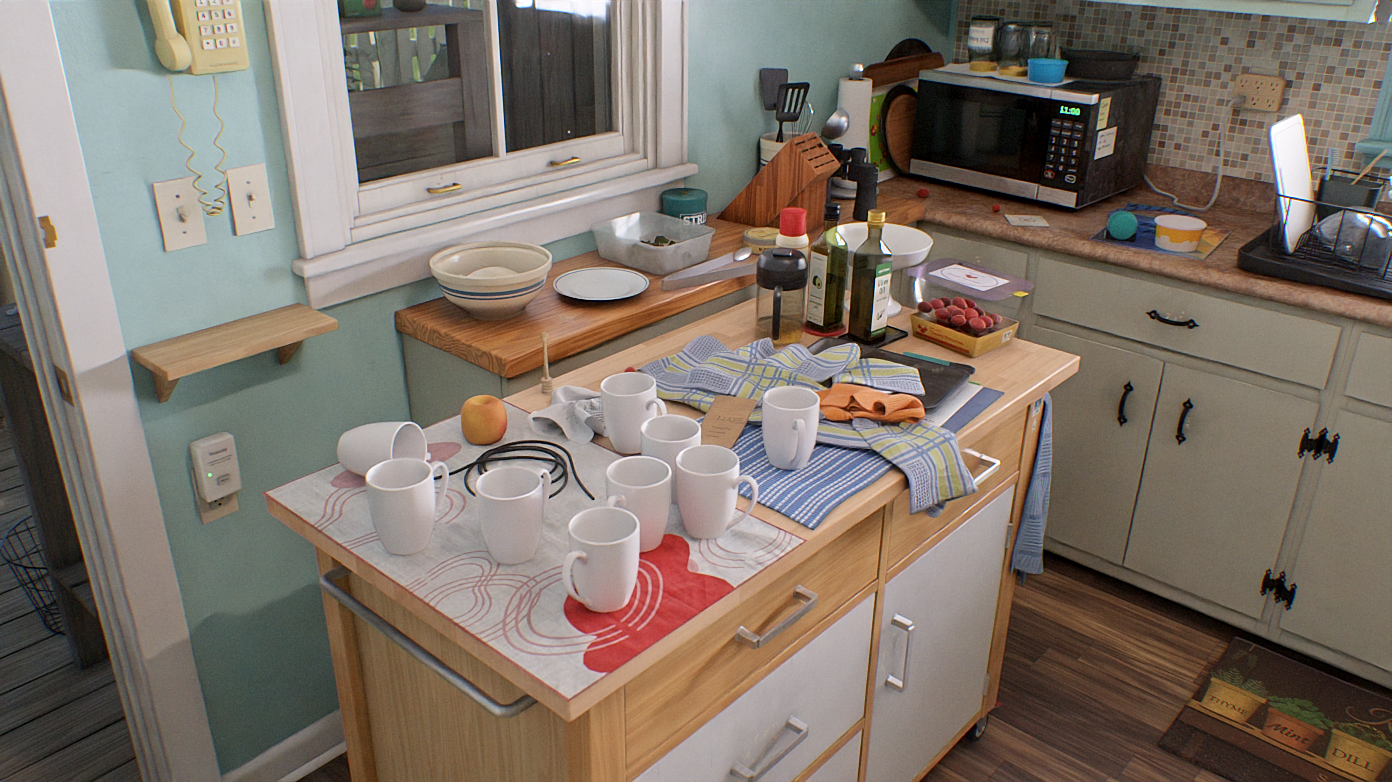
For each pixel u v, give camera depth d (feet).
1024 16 10.526
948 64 10.116
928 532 6.009
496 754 4.889
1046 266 8.976
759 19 8.878
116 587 6.225
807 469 5.378
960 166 9.933
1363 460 7.807
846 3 9.689
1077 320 8.939
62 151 5.270
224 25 5.586
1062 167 9.240
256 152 6.048
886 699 6.240
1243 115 9.504
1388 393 7.573
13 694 8.200
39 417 7.682
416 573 4.548
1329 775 7.543
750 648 4.915
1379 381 7.587
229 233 6.065
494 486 4.668
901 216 9.225
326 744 7.594
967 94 9.674
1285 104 9.261
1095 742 7.854
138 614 6.256
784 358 6.274
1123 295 8.616
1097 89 9.114
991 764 7.649
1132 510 9.128
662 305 7.242
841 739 5.922
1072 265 8.824
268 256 6.278
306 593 7.156
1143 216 9.379
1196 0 8.562
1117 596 9.461
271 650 7.079
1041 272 9.022
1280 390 8.082
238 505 6.575
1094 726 8.003
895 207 9.347
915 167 10.268
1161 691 8.356
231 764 7.101
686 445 4.919
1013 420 6.461
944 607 6.494
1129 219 8.634
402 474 4.751
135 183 5.616
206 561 6.543
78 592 7.824
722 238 8.496
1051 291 9.014
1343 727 7.974
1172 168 9.997
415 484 4.769
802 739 5.314
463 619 4.271
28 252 5.436
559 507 5.035
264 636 7.007
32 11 5.010
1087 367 9.006
